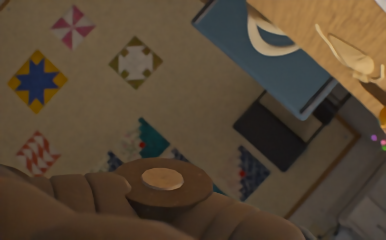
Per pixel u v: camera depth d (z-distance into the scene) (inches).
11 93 124.89
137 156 120.46
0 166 2.20
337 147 117.25
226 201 3.93
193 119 120.62
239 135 119.36
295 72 51.68
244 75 120.98
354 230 95.93
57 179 3.89
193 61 122.31
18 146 123.08
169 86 122.01
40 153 122.29
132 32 124.34
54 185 3.81
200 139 119.93
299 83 51.53
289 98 51.63
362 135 118.31
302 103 51.34
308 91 51.29
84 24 125.42
